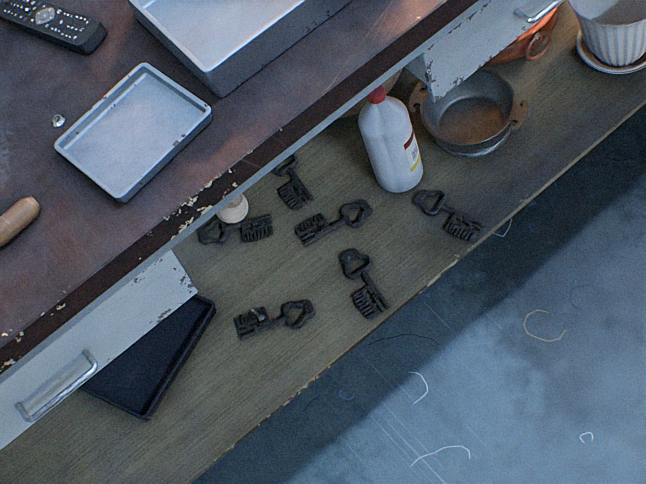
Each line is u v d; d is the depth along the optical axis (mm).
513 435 2052
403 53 1489
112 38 1585
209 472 2153
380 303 2025
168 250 1472
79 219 1429
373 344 2215
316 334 2022
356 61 1458
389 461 2082
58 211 1444
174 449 1969
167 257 1481
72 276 1385
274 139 1435
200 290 2128
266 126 1437
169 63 1534
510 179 2097
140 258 1415
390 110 1984
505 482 2009
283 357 2014
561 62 2210
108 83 1541
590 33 2078
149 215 1406
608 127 2106
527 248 2245
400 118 1995
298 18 1471
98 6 1627
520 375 2109
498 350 2146
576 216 2257
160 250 1461
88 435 2022
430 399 2127
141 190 1430
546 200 2292
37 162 1497
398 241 2083
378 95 1955
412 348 2191
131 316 1509
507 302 2194
